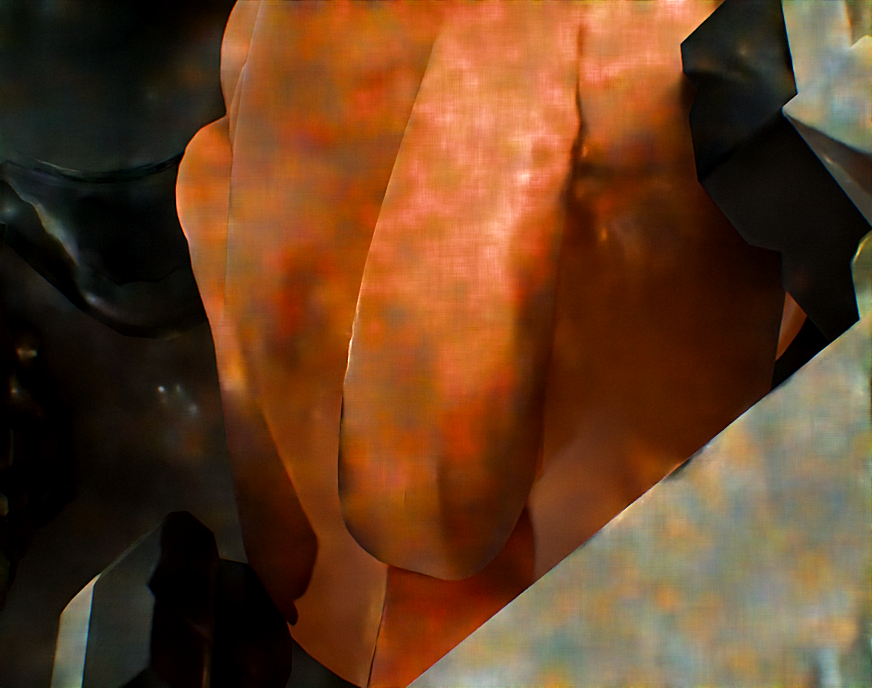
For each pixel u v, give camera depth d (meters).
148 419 0.502
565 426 0.177
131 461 0.501
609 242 0.170
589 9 0.173
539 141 0.163
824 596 0.115
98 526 0.501
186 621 0.194
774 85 0.157
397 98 0.171
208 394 0.504
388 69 0.172
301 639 0.206
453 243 0.156
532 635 0.132
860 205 0.158
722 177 0.159
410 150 0.162
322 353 0.180
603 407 0.176
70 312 0.497
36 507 0.473
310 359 0.181
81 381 0.498
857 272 0.138
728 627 0.119
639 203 0.170
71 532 0.500
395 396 0.154
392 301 0.155
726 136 0.159
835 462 0.119
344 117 0.173
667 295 0.172
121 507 0.502
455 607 0.187
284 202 0.176
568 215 0.169
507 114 0.163
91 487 0.500
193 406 0.504
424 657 0.186
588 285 0.171
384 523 0.158
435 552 0.159
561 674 0.128
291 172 0.175
